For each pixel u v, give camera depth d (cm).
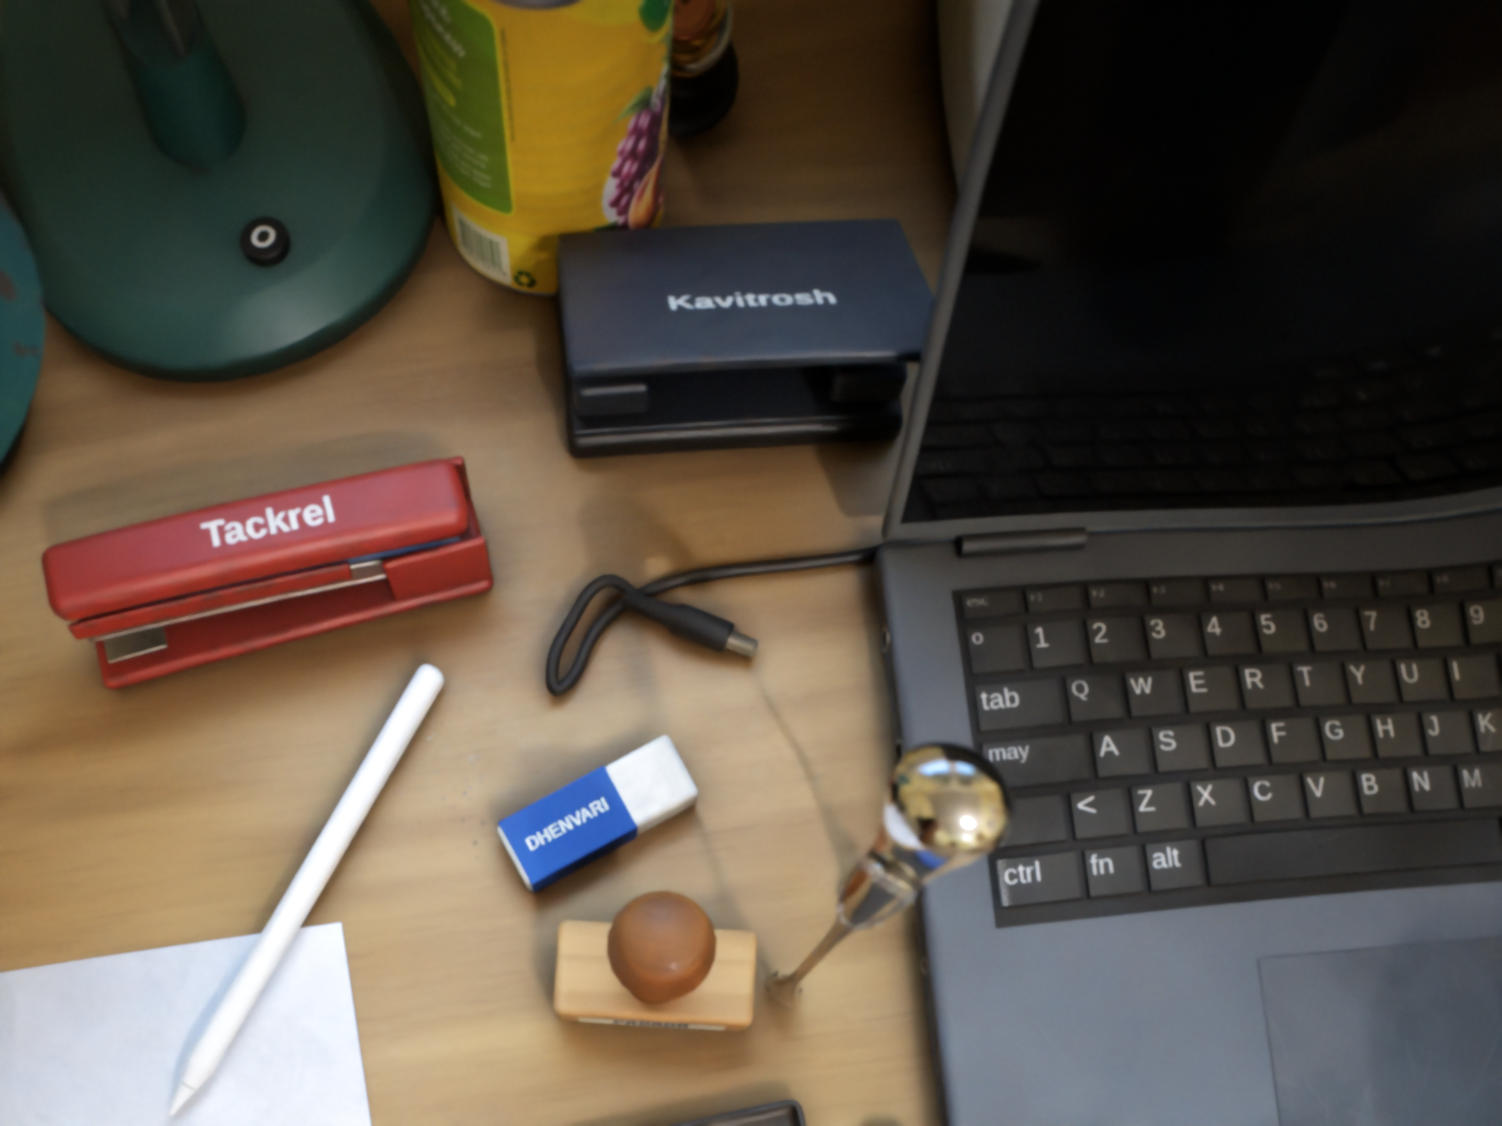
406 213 36.4
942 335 28.3
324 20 35.8
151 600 33.6
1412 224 27.1
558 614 37.6
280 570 33.9
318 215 35.5
